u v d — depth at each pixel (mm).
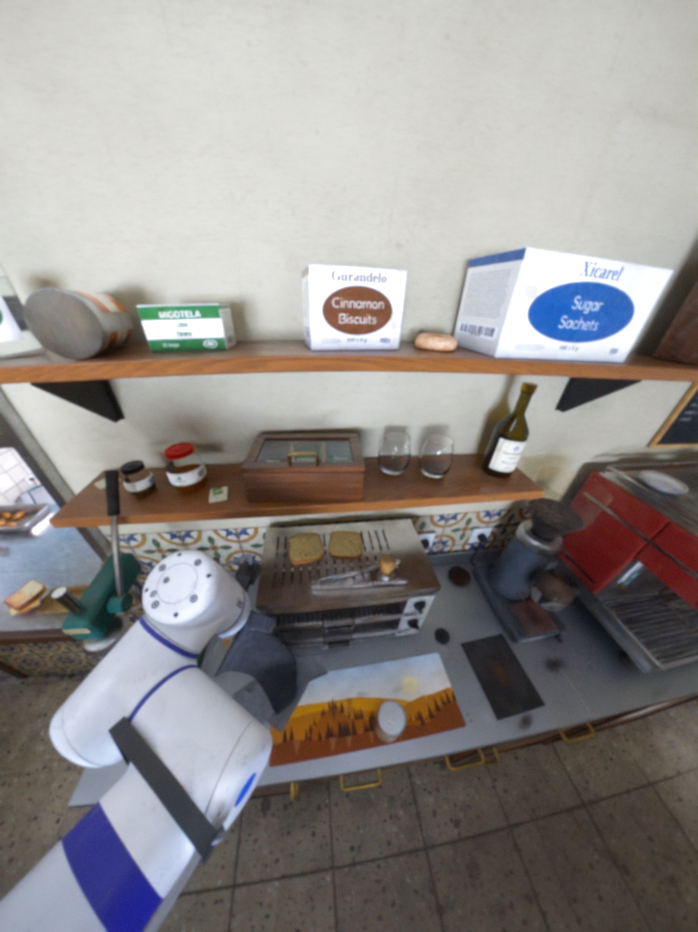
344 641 790
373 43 352
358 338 465
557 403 770
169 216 441
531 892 891
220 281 509
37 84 332
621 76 391
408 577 735
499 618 937
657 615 817
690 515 638
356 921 844
